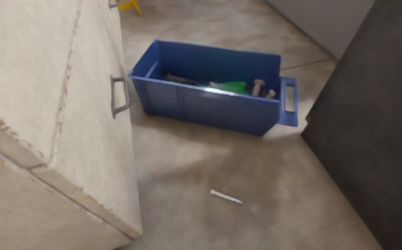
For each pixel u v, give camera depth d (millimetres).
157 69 746
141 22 1122
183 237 473
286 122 564
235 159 594
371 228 464
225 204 517
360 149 435
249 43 968
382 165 396
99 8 494
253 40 984
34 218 202
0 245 229
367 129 409
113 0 852
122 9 1141
